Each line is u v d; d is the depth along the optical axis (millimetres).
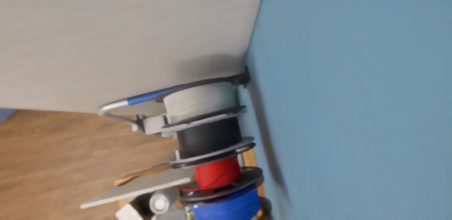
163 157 1828
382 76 125
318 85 209
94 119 1836
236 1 299
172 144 1831
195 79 698
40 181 1817
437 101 96
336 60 169
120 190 809
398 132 123
